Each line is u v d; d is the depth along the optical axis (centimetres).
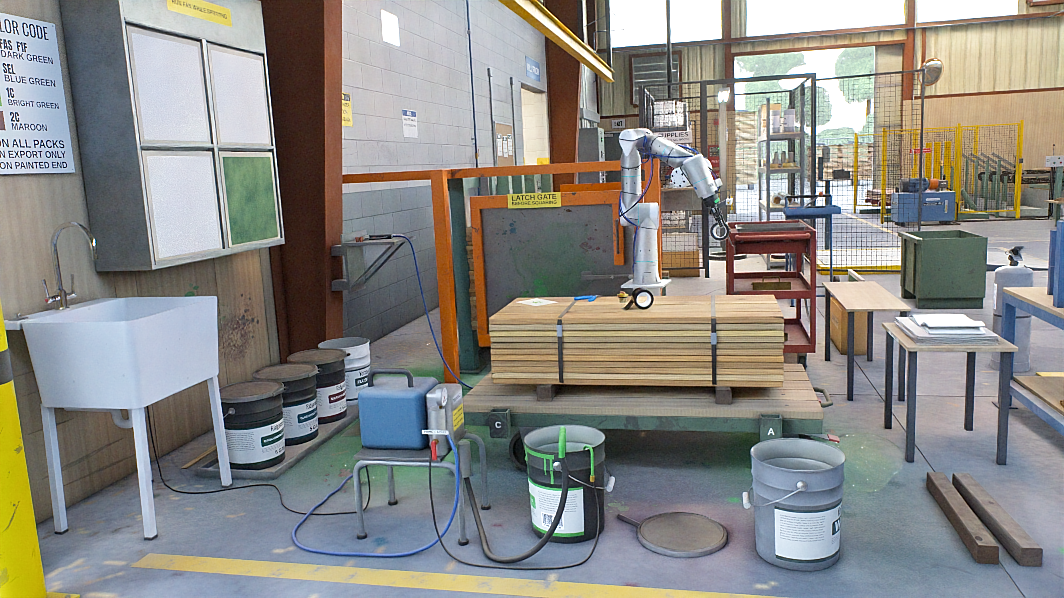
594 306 362.5
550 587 254.2
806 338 505.0
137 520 321.2
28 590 248.2
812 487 250.6
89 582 272.5
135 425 297.5
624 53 1917.6
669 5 1825.2
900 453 351.9
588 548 279.0
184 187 368.5
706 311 337.4
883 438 371.2
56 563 287.6
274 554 286.2
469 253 515.1
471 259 514.6
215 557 286.1
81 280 345.2
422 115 758.8
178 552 291.4
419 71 752.5
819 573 254.8
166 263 354.9
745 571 258.3
